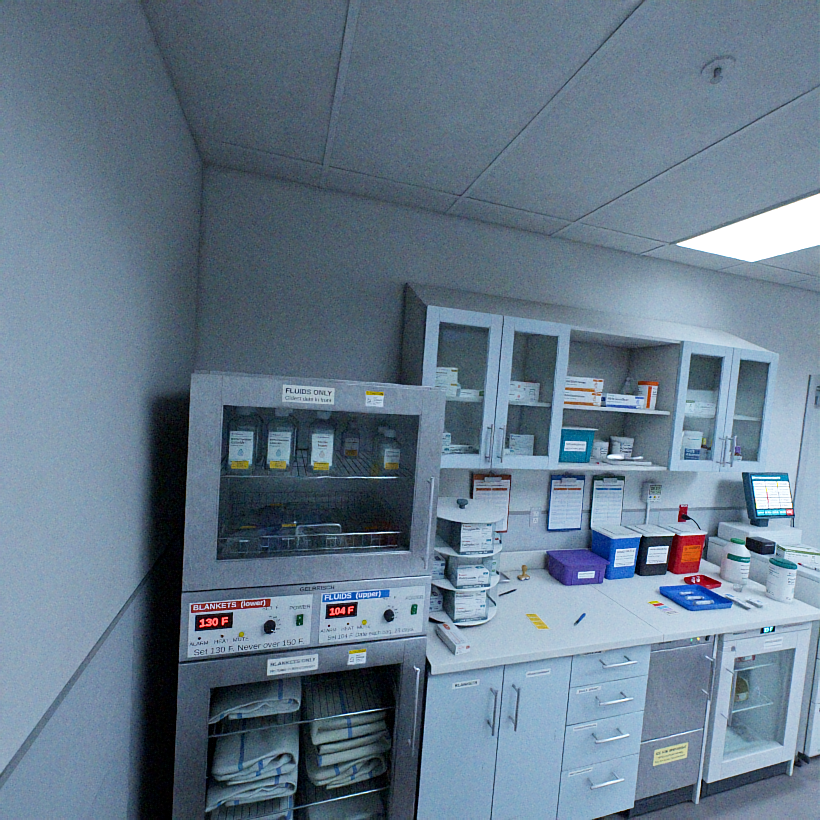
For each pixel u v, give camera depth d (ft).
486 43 3.352
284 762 4.625
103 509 3.030
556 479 7.512
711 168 4.849
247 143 5.022
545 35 3.240
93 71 2.538
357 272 6.257
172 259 4.409
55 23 2.128
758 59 3.319
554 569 7.136
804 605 6.790
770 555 7.772
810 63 3.321
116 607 3.383
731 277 8.453
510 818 5.221
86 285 2.598
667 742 5.998
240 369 5.882
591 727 5.494
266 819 4.565
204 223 5.613
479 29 3.228
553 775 5.370
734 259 7.561
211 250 5.662
